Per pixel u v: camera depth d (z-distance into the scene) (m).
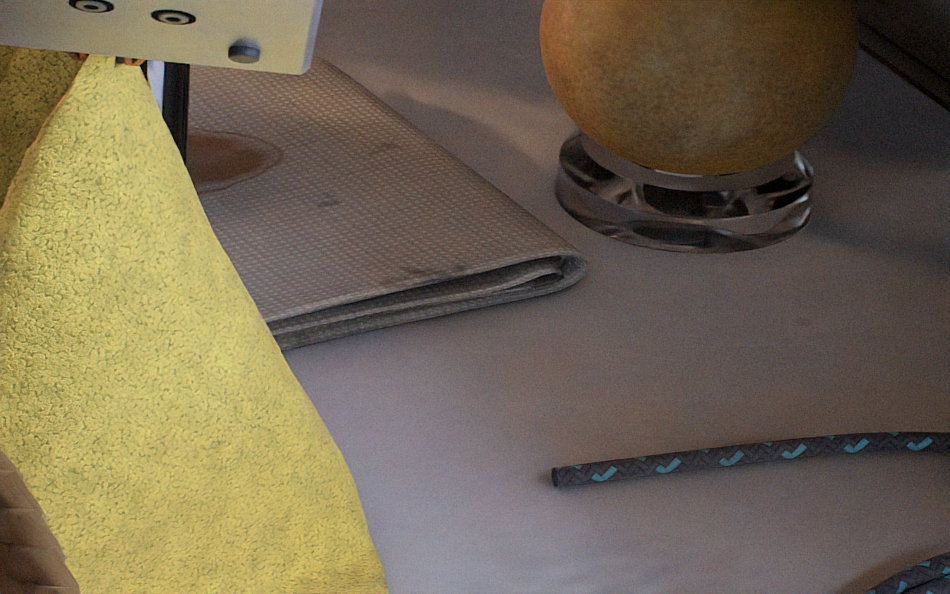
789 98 0.889
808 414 0.823
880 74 1.066
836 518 0.771
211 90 0.984
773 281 0.901
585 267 0.886
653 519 0.765
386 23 1.085
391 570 0.735
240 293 0.675
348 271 0.863
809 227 0.939
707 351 0.855
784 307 0.885
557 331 0.862
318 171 0.932
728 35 0.877
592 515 0.765
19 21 0.510
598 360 0.846
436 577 0.733
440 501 0.768
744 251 0.920
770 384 0.838
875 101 1.041
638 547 0.752
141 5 0.495
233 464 0.684
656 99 0.885
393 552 0.743
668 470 0.784
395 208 0.906
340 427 0.801
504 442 0.799
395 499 0.767
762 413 0.822
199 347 0.660
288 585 0.714
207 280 0.659
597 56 0.891
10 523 0.601
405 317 0.858
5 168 0.653
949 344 0.868
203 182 0.924
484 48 1.068
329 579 0.719
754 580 0.740
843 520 0.770
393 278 0.857
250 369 0.678
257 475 0.693
